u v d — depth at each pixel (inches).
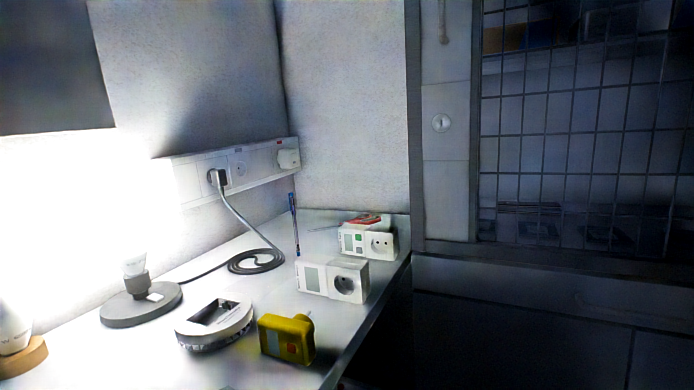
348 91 39.25
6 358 18.00
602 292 19.77
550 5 28.66
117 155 25.21
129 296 23.73
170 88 28.86
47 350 19.48
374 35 36.35
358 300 21.82
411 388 46.20
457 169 21.70
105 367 18.03
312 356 16.99
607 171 29.85
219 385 16.13
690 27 15.96
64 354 19.39
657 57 26.65
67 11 18.72
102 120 20.46
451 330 24.73
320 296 23.16
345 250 29.36
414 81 21.32
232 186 32.40
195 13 30.83
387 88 37.18
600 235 23.20
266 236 35.69
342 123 40.62
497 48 23.03
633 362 20.09
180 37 29.55
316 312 21.34
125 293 24.21
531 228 25.35
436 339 25.47
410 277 41.92
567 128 30.31
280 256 30.30
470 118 20.46
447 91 20.63
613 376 20.76
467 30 19.49
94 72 19.99
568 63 27.28
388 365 46.93
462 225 22.48
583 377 21.53
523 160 32.47
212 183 29.86
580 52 20.35
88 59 19.69
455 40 19.88
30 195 20.81
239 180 33.21
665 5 19.40
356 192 42.19
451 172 21.91
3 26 16.47
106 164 24.56
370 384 49.26
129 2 25.61
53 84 18.26
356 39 37.31
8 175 19.89
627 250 21.24
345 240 29.09
